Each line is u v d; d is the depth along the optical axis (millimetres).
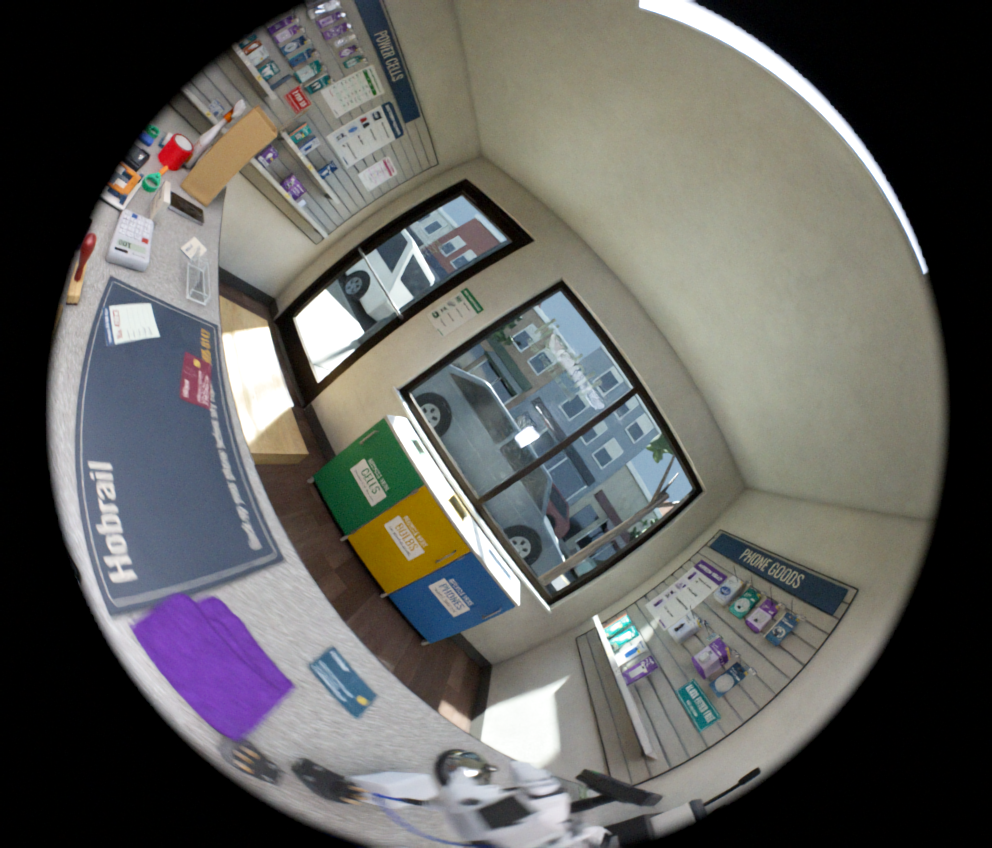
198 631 81
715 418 1605
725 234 766
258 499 263
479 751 207
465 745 206
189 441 187
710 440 1607
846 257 267
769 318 802
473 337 1828
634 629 1130
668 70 303
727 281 927
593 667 1090
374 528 1405
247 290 1624
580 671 1127
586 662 1160
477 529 1608
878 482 331
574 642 1416
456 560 1361
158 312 164
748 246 695
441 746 183
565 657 1316
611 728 613
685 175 719
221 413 259
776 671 321
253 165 792
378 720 168
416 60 721
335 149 1130
